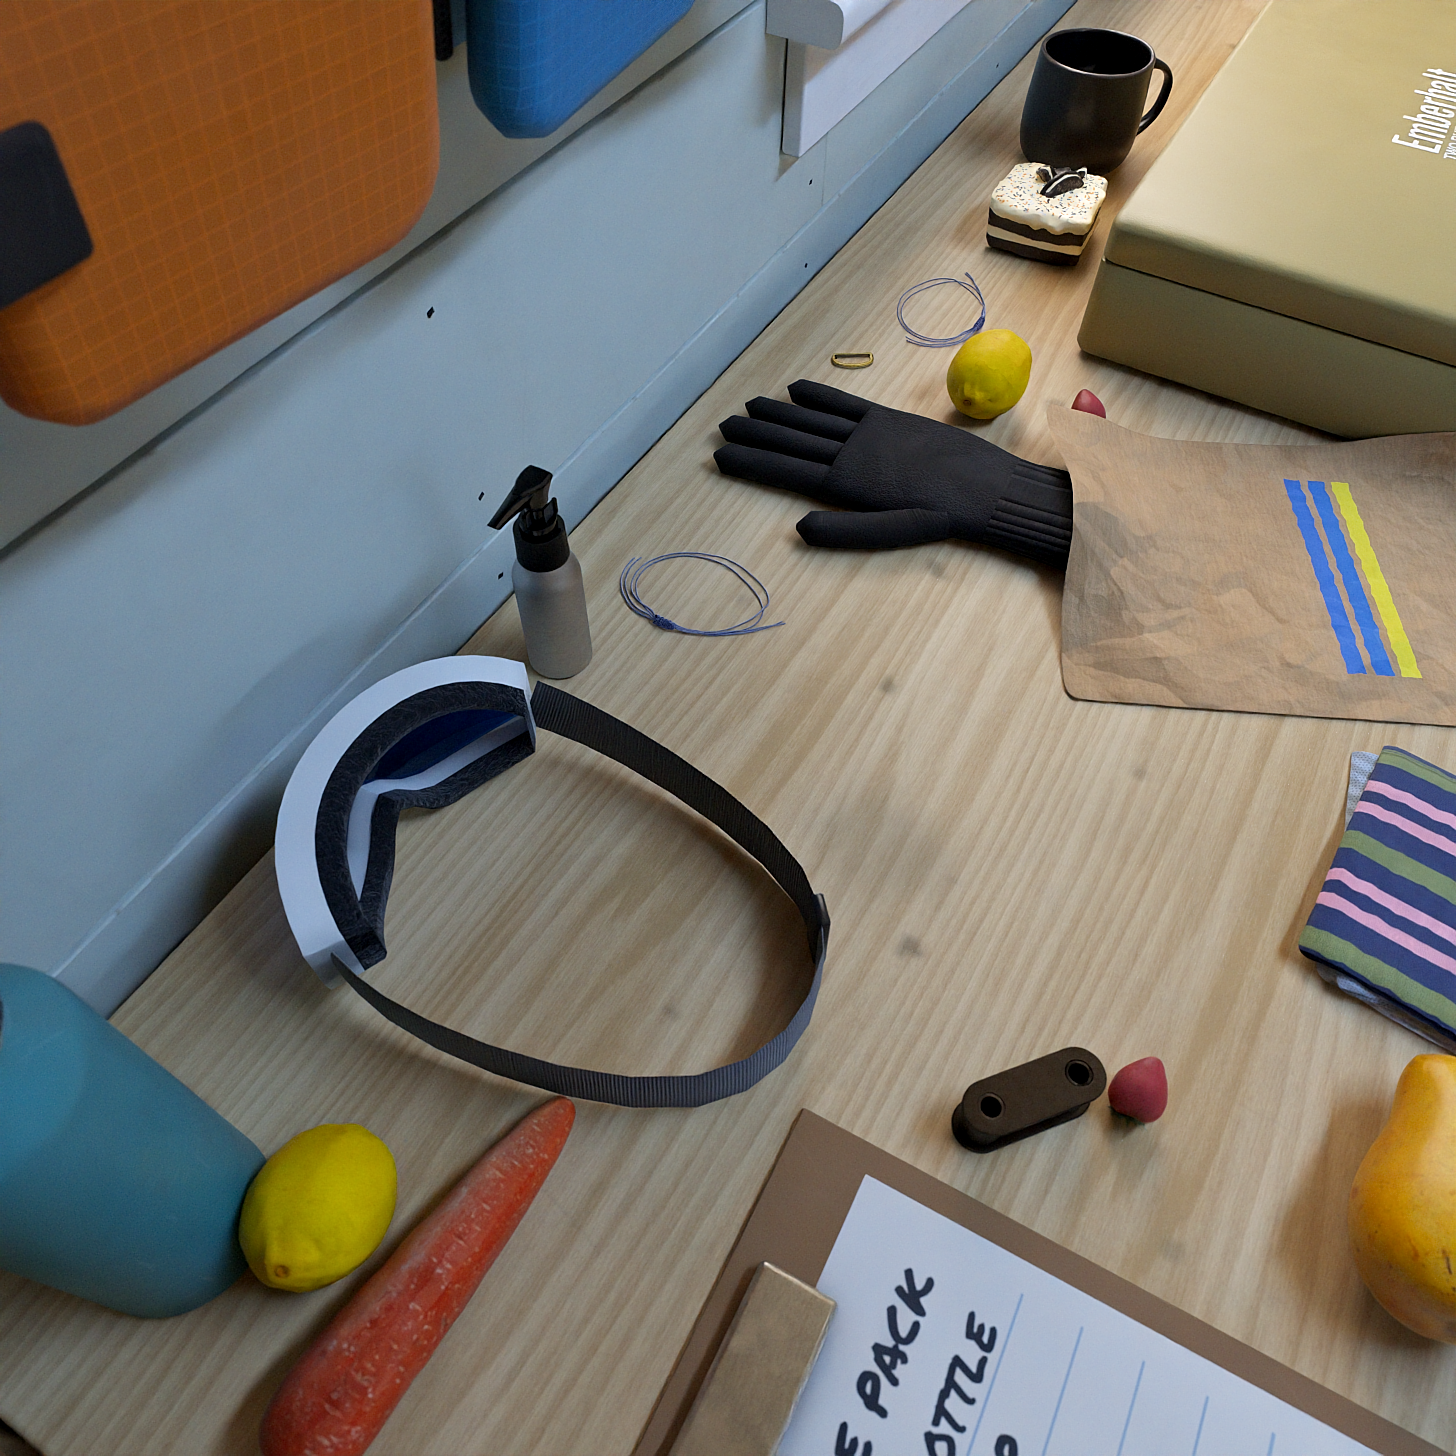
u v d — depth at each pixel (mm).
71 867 472
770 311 863
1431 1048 495
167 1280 391
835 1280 433
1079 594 640
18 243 249
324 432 495
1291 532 688
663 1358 421
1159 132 991
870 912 532
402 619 607
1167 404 763
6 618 396
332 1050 489
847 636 635
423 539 593
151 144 268
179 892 540
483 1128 470
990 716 603
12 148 237
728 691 611
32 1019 306
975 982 512
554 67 383
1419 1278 394
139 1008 500
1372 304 666
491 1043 492
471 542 635
